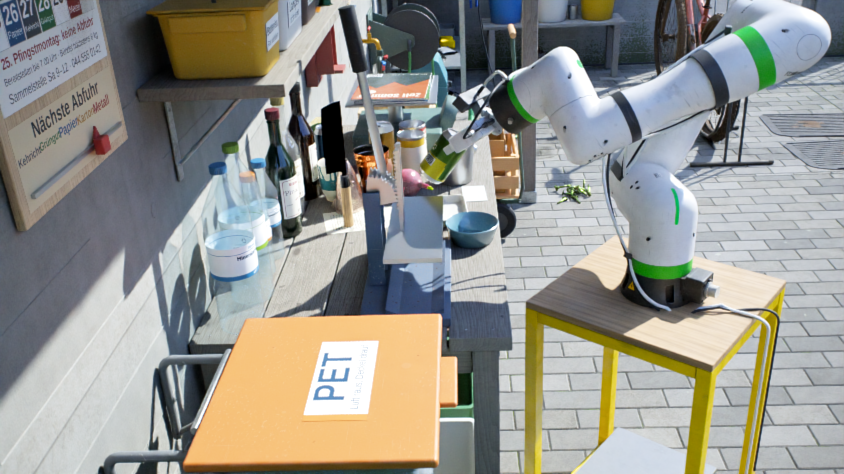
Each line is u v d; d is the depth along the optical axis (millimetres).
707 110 1633
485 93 1767
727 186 4283
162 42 1445
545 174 4554
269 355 1294
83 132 1097
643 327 1667
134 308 1290
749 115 5333
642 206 1677
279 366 1265
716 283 1815
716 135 4715
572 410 2670
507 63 6726
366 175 2057
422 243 1556
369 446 1087
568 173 4557
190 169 1573
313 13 1795
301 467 1068
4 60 910
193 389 1555
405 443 1090
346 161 1998
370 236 1606
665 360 1604
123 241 1254
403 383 1211
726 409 2641
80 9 1096
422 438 1097
